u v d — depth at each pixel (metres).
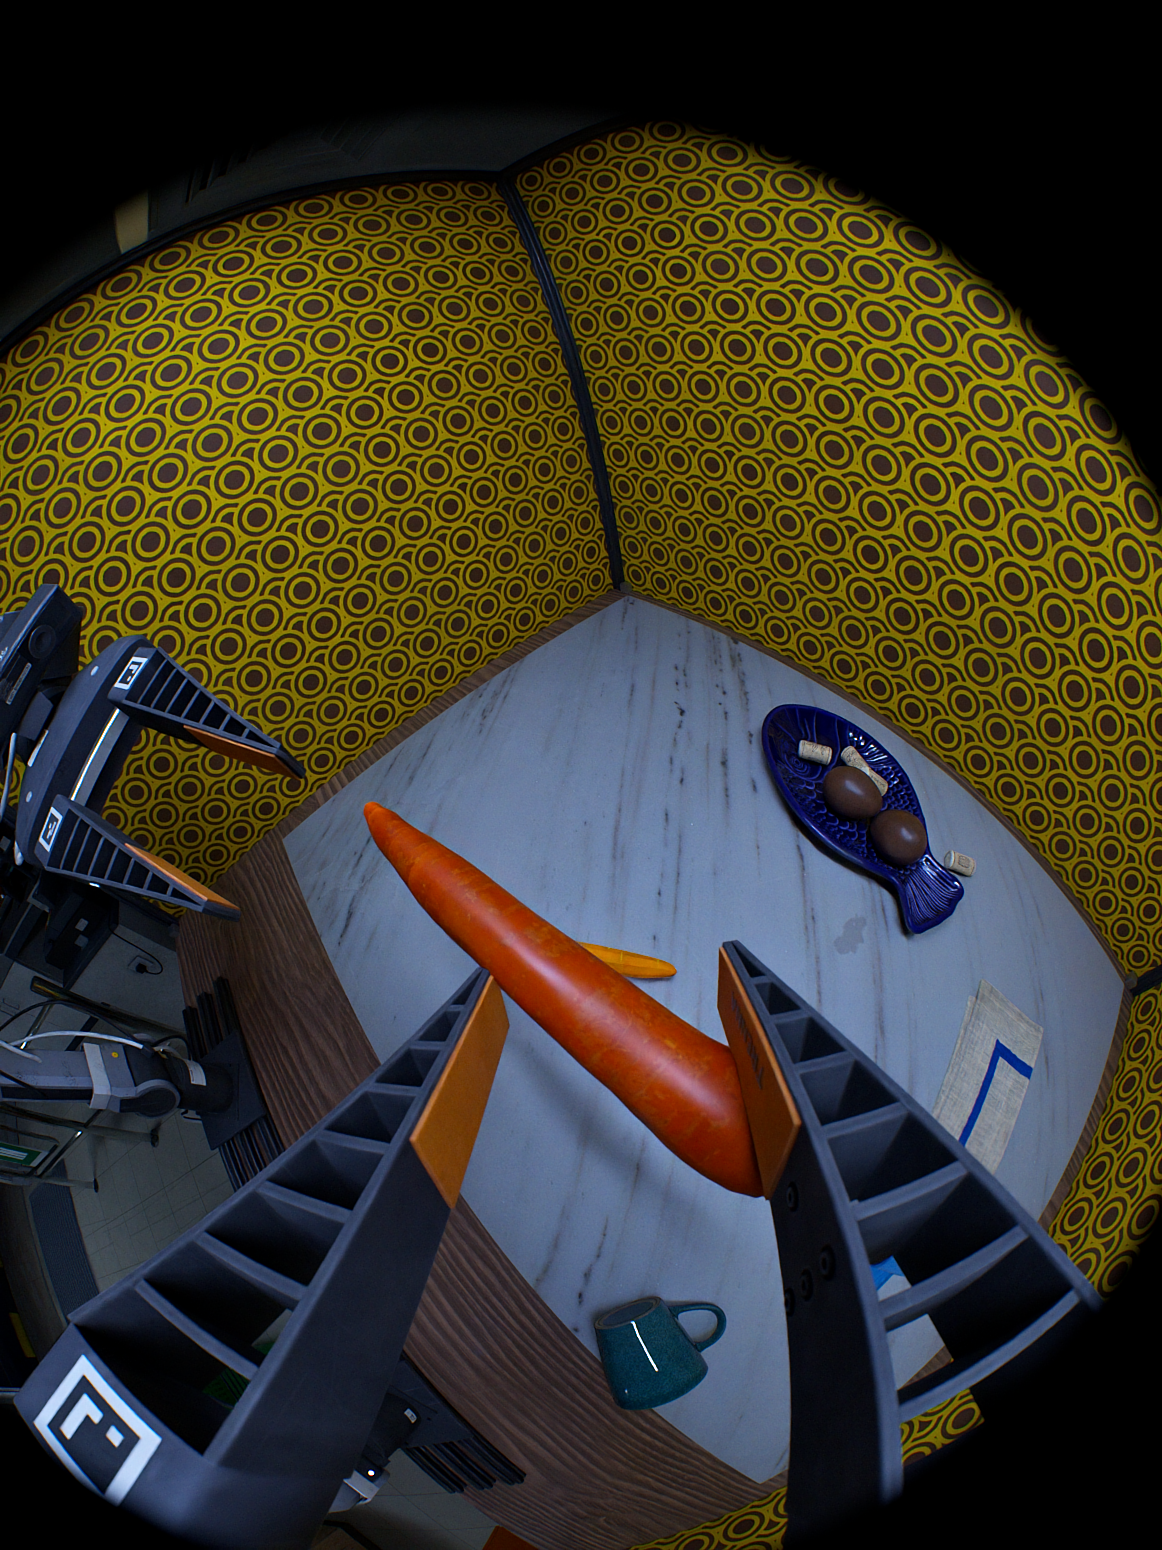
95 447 0.176
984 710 0.292
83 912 1.080
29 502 0.158
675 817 0.489
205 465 0.289
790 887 0.404
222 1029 0.519
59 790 0.138
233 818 0.636
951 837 0.350
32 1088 0.196
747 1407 0.123
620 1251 0.278
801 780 0.445
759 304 0.136
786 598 0.490
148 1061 0.335
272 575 0.444
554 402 0.442
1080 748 0.162
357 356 0.276
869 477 0.241
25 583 0.219
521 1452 0.143
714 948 0.402
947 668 0.317
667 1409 0.152
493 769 0.608
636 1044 0.082
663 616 0.695
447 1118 0.068
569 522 0.628
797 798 0.422
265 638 0.496
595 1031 0.087
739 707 0.543
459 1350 0.244
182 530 0.329
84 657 0.337
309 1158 0.055
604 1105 0.359
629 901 0.455
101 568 0.287
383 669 0.642
